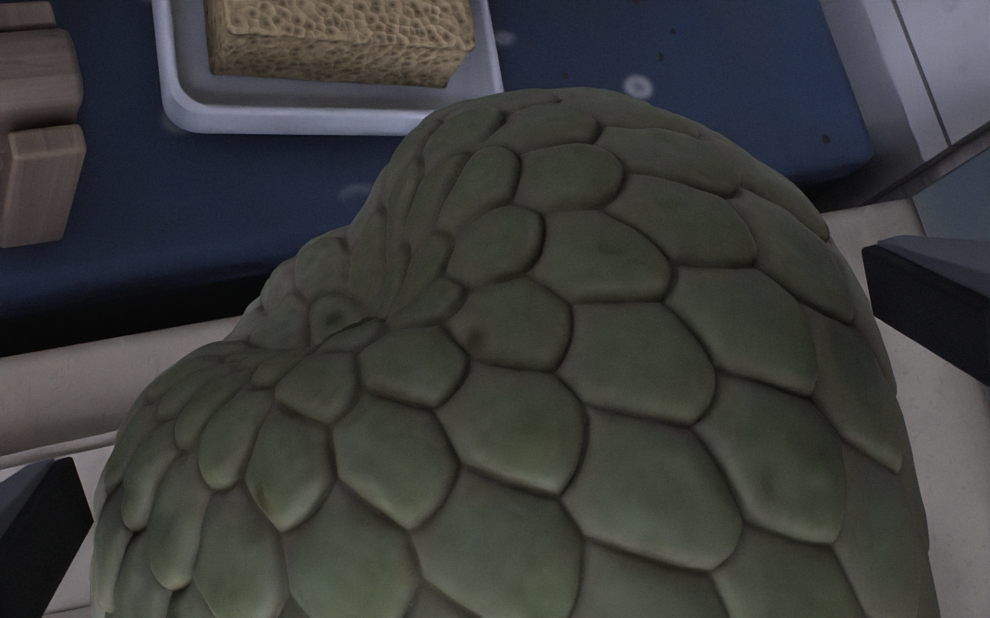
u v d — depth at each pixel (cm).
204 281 53.5
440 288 14.1
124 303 53.0
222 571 13.4
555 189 14.3
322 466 13.1
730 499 13.0
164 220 51.0
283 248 52.6
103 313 53.5
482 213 14.6
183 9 52.8
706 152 15.3
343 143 54.6
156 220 50.9
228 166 52.5
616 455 12.9
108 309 53.2
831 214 62.4
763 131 62.4
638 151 15.0
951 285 13.2
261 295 17.7
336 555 12.8
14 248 48.7
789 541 13.4
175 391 15.1
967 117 65.0
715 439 13.2
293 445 13.3
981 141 66.0
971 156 66.7
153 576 14.3
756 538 13.1
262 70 52.6
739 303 13.9
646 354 13.3
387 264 15.9
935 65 66.2
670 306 13.8
